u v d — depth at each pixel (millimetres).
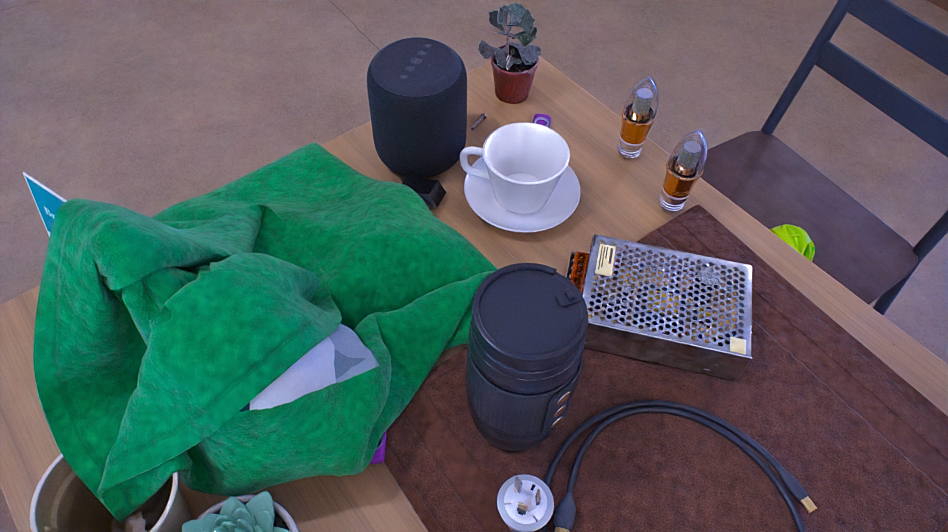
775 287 666
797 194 1130
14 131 1848
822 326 640
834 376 610
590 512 540
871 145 1837
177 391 458
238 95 1937
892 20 985
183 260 478
